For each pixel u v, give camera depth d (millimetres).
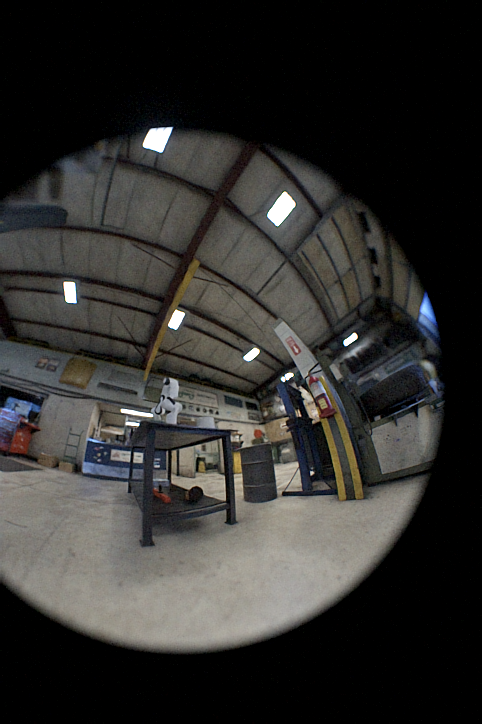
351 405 827
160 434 1230
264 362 6469
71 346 4938
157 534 657
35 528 327
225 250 2300
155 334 4272
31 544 212
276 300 3308
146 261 2641
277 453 5467
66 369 3745
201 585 231
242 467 1524
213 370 6889
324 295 2379
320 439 1434
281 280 2699
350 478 507
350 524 245
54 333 4206
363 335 2584
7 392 3047
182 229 1922
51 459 2254
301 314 3540
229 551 436
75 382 3693
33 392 2976
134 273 2926
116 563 318
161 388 5261
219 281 3156
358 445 637
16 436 1736
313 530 371
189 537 628
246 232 1807
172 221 1743
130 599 148
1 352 2650
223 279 2984
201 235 1790
